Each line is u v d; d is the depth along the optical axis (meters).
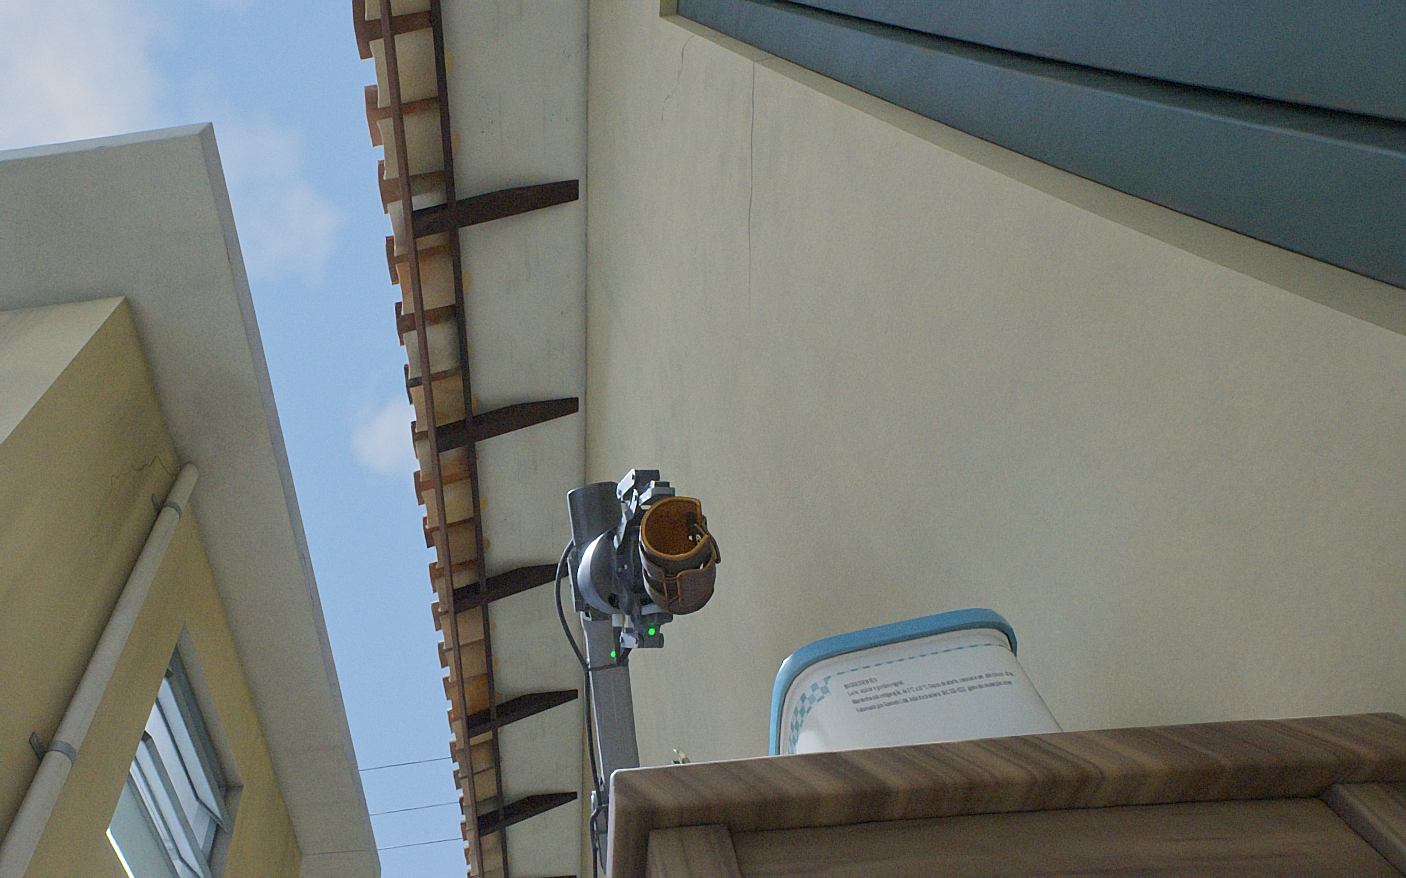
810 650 0.424
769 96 0.869
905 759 0.312
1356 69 0.359
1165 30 0.444
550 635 3.122
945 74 0.604
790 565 0.905
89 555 1.575
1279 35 0.388
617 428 2.001
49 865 1.363
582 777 3.591
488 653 3.019
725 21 1.074
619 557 0.734
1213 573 0.383
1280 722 0.306
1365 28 0.355
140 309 1.845
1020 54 0.562
